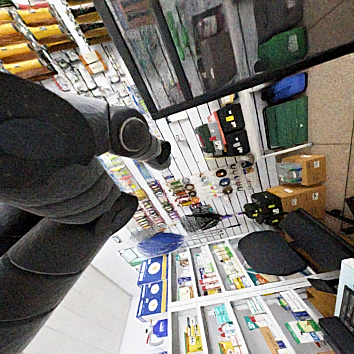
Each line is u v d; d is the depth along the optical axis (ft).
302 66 1.198
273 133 4.100
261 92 3.936
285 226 3.851
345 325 2.142
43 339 4.436
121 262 7.184
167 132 4.321
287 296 3.856
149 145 0.235
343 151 3.123
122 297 8.044
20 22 2.833
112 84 3.711
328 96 2.914
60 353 4.646
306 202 4.149
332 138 3.209
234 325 3.561
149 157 0.272
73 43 3.281
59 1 3.007
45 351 4.359
